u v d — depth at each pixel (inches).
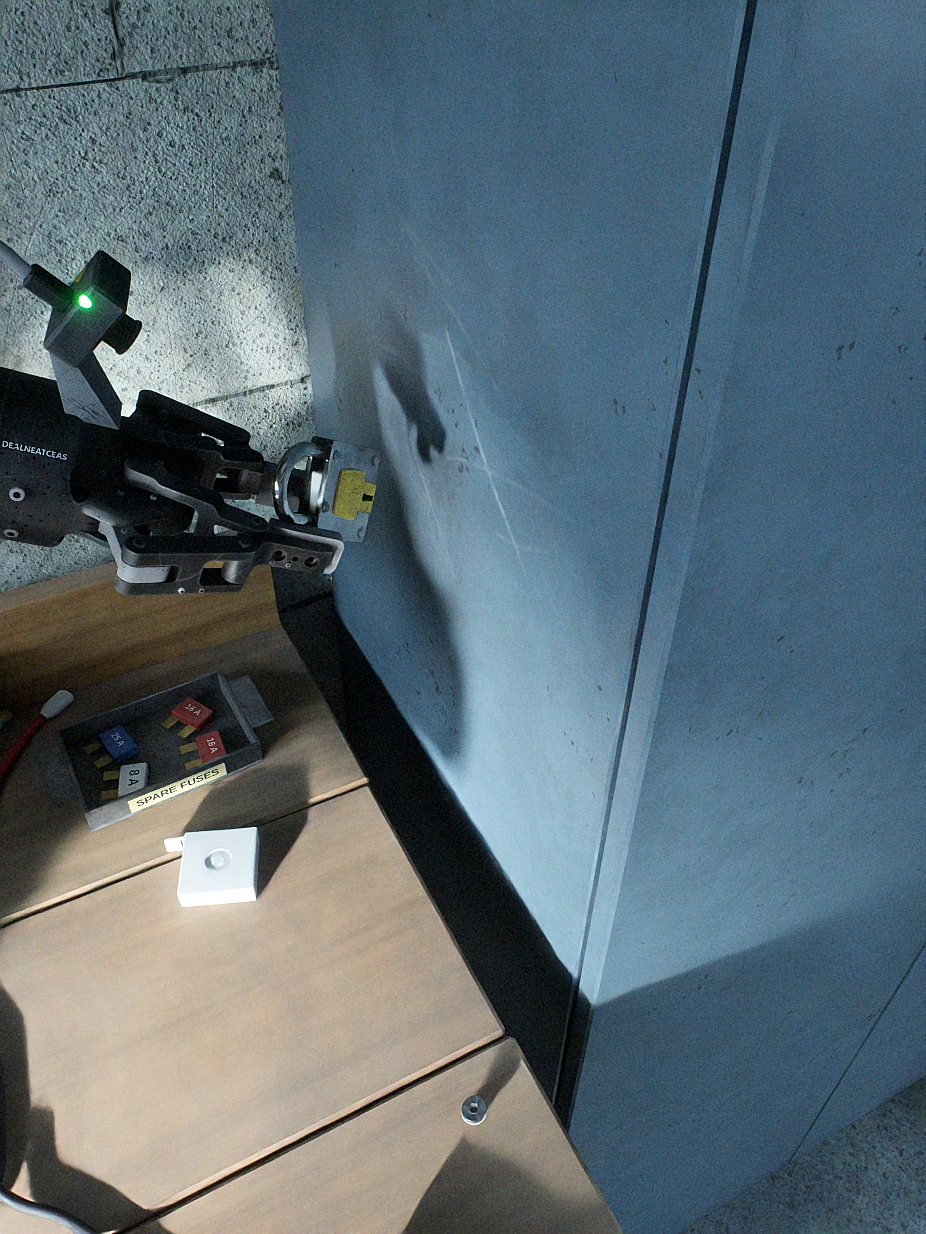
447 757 28.88
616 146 13.24
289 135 24.91
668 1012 27.27
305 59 22.38
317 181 24.08
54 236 24.77
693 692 17.34
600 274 14.48
